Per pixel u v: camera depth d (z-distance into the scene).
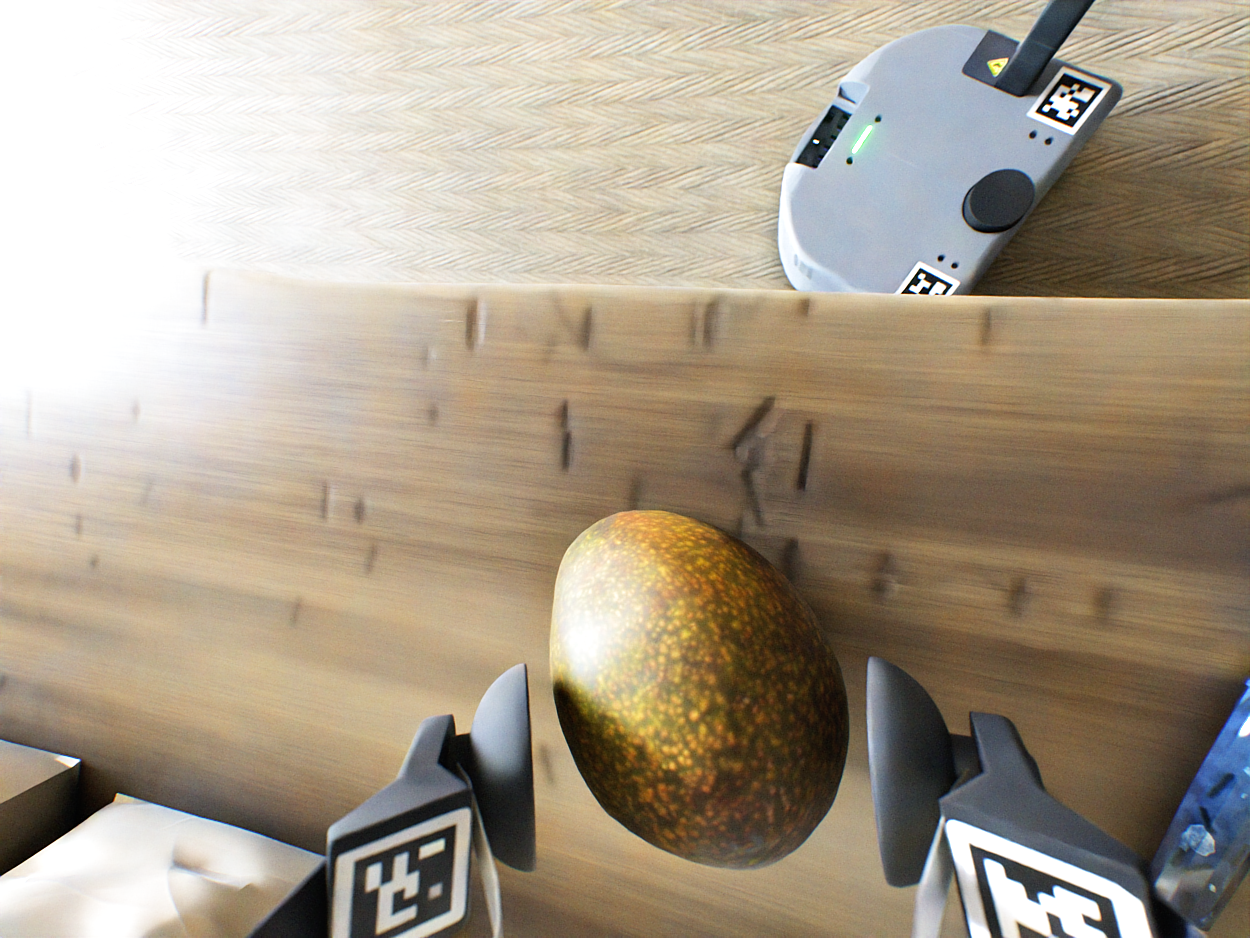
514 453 0.190
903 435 0.159
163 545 0.232
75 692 0.248
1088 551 0.148
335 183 1.107
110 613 0.241
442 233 1.050
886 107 0.703
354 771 0.212
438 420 0.197
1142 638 0.146
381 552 0.205
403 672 0.205
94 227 1.271
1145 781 0.147
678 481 0.175
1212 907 0.134
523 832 0.096
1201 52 0.754
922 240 0.698
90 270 0.235
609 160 0.961
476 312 0.191
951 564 0.157
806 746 0.102
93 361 0.237
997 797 0.073
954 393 0.155
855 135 0.713
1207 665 0.143
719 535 0.132
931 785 0.089
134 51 1.217
